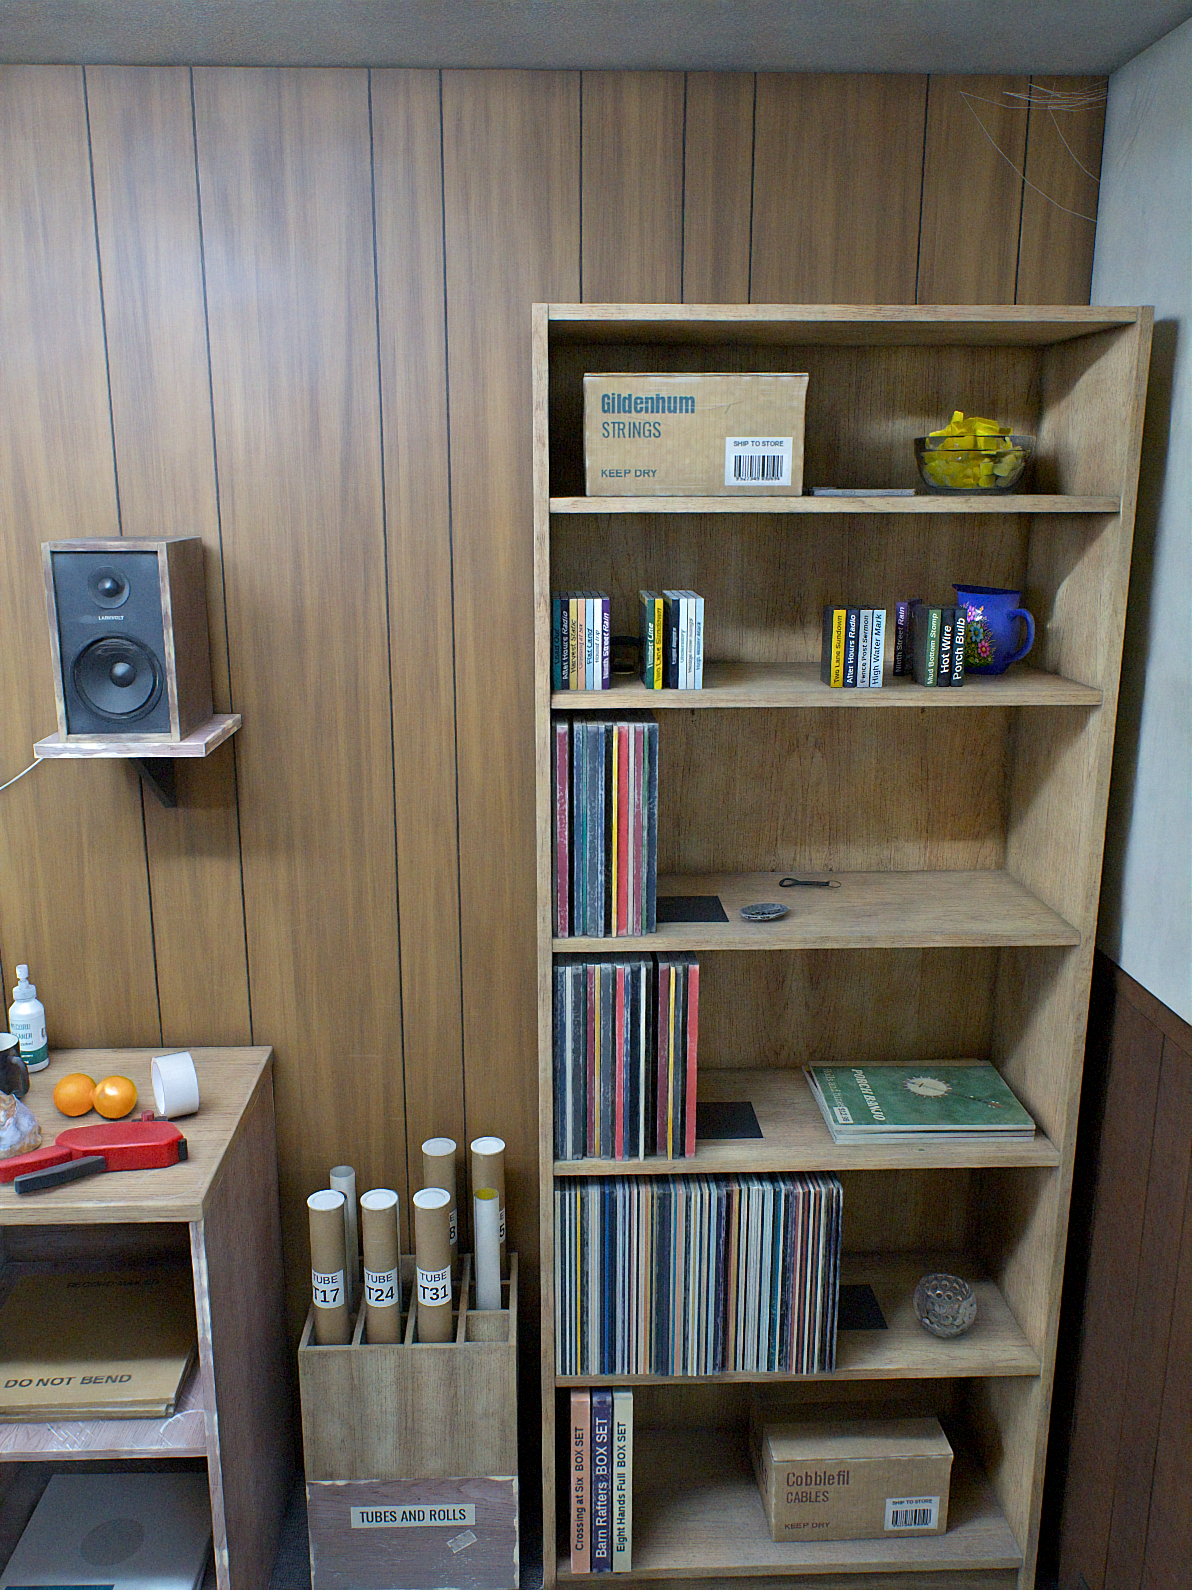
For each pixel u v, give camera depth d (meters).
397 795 2.142
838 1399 2.269
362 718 2.110
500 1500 2.131
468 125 1.915
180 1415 1.918
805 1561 2.128
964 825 2.177
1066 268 1.990
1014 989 2.155
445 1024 2.237
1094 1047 2.013
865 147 1.941
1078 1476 2.087
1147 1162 1.841
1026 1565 2.134
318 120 1.906
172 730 1.866
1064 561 1.936
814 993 2.237
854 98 1.925
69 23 1.709
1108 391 1.783
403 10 1.663
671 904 2.009
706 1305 1.998
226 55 1.838
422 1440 2.100
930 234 1.972
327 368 1.986
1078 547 1.886
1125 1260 1.913
